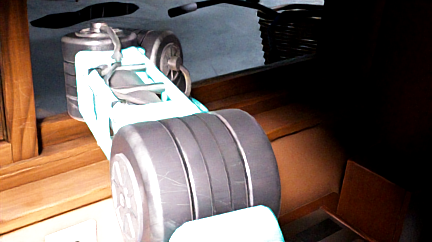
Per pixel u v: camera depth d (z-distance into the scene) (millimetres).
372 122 1360
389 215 1122
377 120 1347
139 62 531
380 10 1263
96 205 962
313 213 1202
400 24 1237
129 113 423
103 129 481
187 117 387
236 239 350
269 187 370
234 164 362
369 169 1133
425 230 1312
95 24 559
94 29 561
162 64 614
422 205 1146
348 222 1180
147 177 341
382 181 1113
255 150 372
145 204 345
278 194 374
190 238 340
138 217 353
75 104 559
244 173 364
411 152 1292
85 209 950
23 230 888
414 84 1245
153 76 518
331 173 1401
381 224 1142
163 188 340
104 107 458
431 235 1302
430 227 1299
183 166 349
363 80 1345
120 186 378
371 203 1147
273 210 375
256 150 372
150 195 339
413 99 1255
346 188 1186
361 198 1163
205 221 349
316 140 1300
